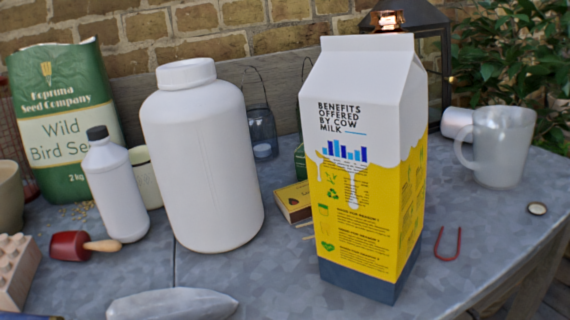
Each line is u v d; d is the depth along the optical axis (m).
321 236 0.277
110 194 0.332
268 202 0.456
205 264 0.325
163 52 0.638
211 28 0.668
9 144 0.495
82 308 0.227
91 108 0.451
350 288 0.270
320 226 0.275
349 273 0.266
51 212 0.410
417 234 0.286
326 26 0.764
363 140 0.227
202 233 0.328
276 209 0.436
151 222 0.409
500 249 0.280
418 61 0.246
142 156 0.502
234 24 0.685
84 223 0.392
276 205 0.447
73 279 0.269
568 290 0.729
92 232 0.372
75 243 0.297
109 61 0.598
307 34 0.750
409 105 0.227
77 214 0.415
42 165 0.415
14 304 0.178
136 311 0.231
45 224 0.372
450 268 0.275
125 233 0.343
